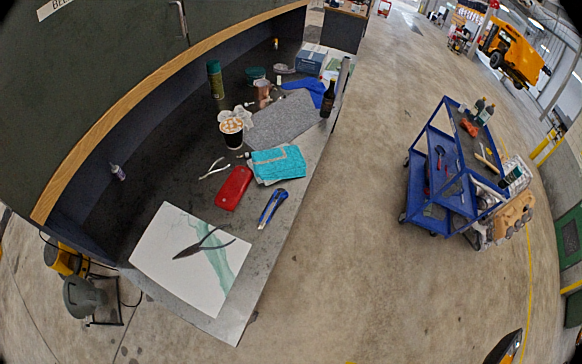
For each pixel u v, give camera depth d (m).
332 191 1.775
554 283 1.164
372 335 1.189
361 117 2.334
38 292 0.897
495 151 1.027
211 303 0.529
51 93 0.192
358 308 1.295
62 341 0.759
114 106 0.368
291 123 0.913
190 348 1.063
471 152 0.997
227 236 0.639
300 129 0.897
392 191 1.824
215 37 0.590
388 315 1.264
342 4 2.861
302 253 1.489
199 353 1.054
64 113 0.242
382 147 2.106
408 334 1.177
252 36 1.277
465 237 1.536
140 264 0.557
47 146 0.224
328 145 2.045
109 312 1.067
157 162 0.765
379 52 3.689
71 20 0.148
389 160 2.019
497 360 0.224
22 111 0.138
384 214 1.695
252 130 0.875
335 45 3.170
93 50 0.241
